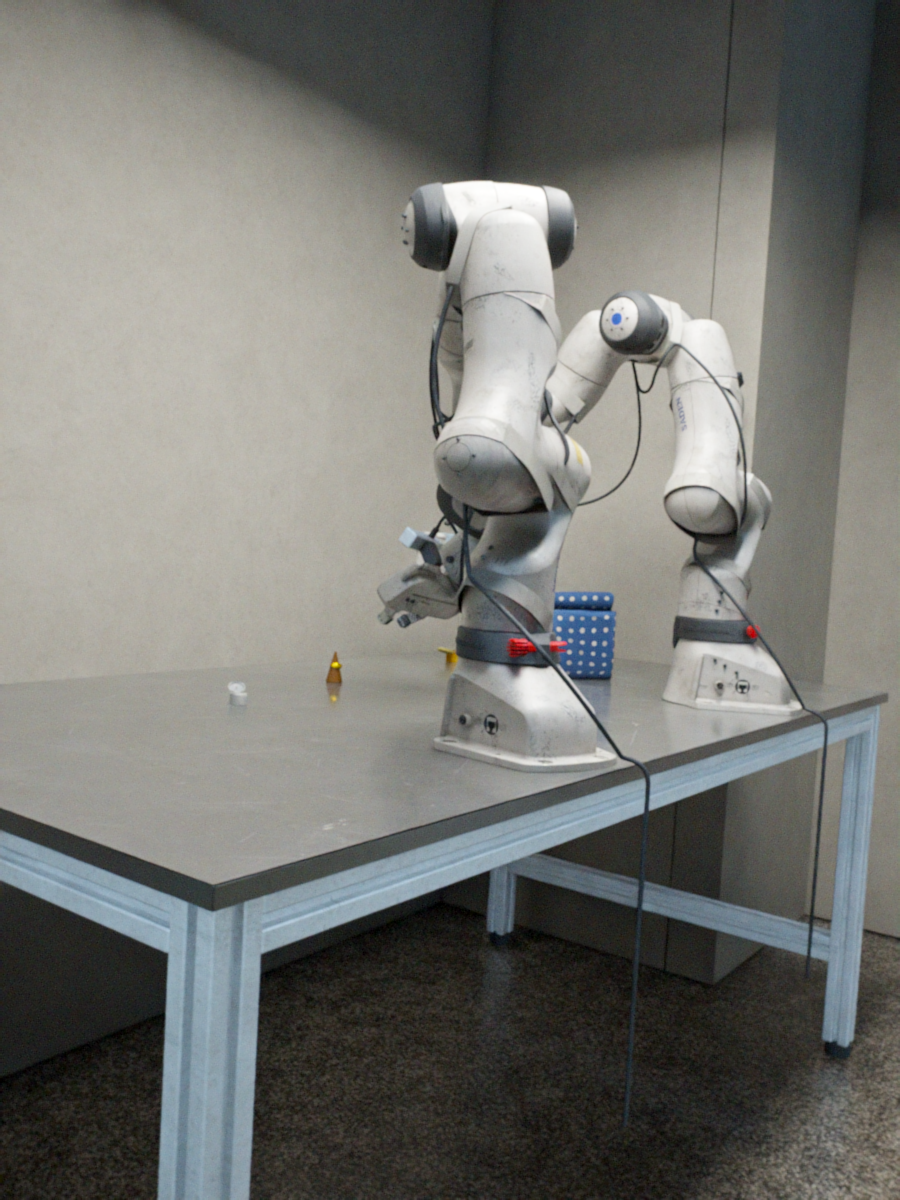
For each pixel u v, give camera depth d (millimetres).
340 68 2264
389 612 1658
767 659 1707
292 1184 1564
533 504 1240
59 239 1767
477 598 1233
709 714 1626
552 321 1240
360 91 2319
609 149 2498
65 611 1832
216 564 2097
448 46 2552
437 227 1283
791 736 1655
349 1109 1778
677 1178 1636
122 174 1854
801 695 1924
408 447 2551
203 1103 741
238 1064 764
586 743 1186
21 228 1711
